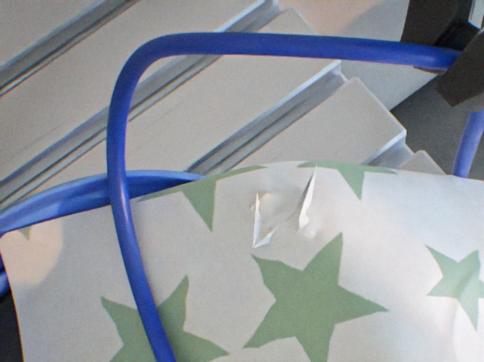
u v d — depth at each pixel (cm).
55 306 47.3
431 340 44.7
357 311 44.5
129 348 46.7
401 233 46.4
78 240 47.2
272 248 45.4
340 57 36.7
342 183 46.4
